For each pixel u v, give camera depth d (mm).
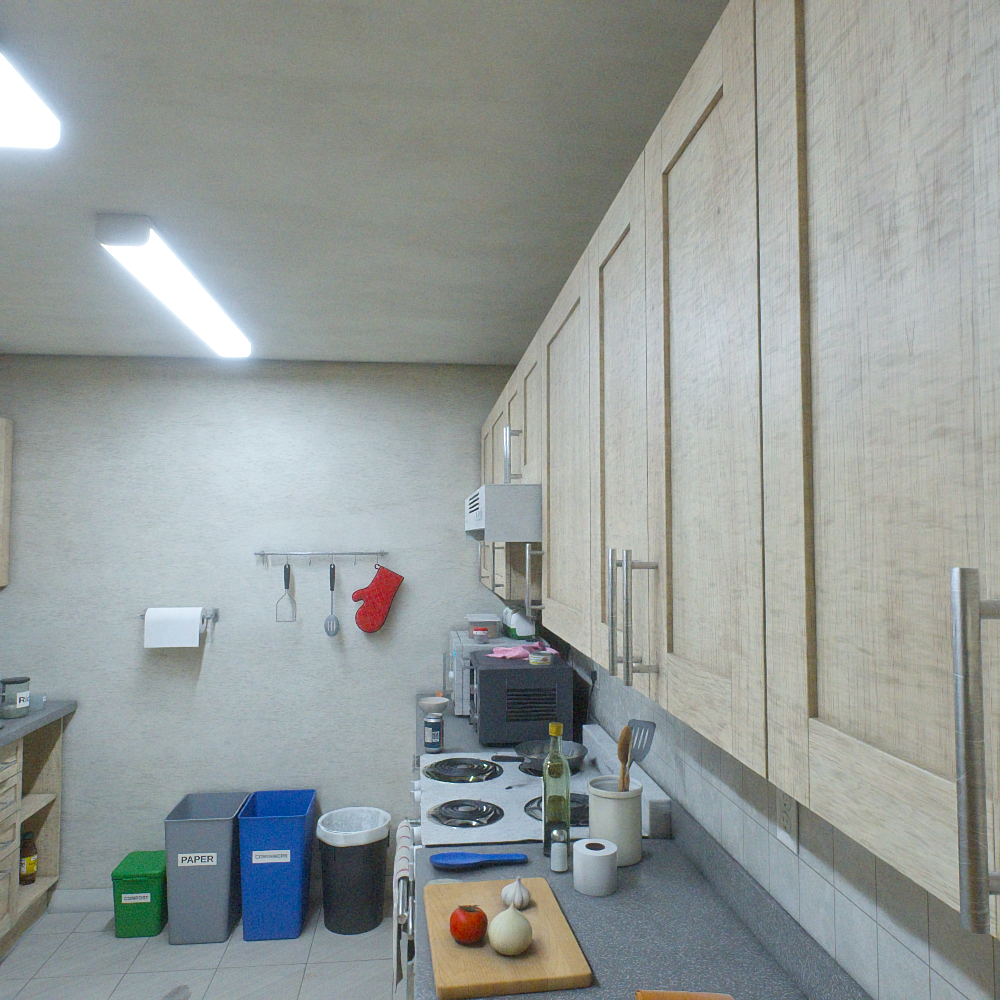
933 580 460
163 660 3456
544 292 2587
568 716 2669
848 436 552
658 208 966
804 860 1241
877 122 519
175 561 3482
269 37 1270
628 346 1130
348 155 1661
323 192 1839
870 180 527
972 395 429
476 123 1533
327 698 3521
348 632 3545
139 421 3496
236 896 3269
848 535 551
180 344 3283
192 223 2020
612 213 1196
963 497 435
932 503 461
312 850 3481
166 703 3448
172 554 3482
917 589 475
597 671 2645
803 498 600
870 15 528
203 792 3446
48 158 1675
